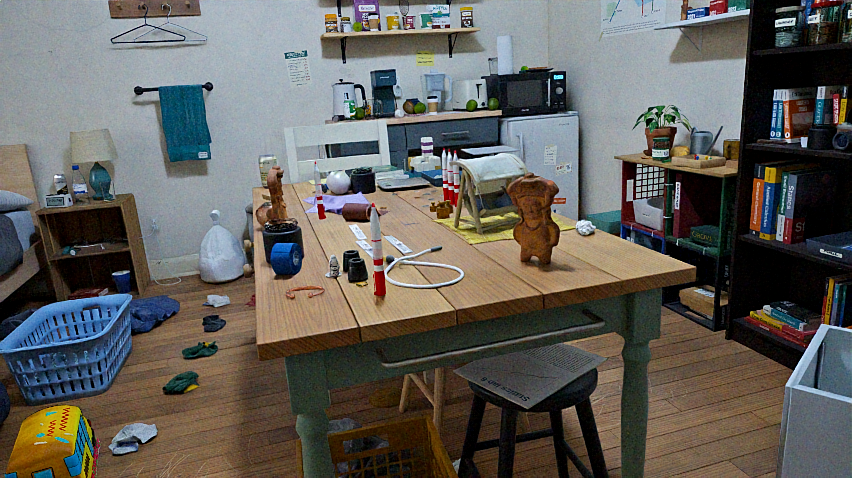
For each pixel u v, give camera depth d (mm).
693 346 2306
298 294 1004
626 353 1100
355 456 1418
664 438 1744
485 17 3884
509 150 1535
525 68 3790
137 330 2779
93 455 1829
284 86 3615
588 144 3746
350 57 3690
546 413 1913
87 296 3277
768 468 1586
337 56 3666
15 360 2101
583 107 3744
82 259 3476
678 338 2382
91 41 3262
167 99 3330
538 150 3591
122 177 3467
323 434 936
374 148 3357
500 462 1215
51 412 1761
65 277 3336
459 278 1015
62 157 3352
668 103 2977
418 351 961
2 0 3101
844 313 1907
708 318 2538
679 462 1634
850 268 1811
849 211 2083
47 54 3215
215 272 3400
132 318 2798
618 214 3238
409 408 1996
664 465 1625
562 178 3690
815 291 2258
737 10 2323
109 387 2270
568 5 3752
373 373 946
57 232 3319
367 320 872
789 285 2367
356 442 1556
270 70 3570
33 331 2380
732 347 2277
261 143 3653
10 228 2848
